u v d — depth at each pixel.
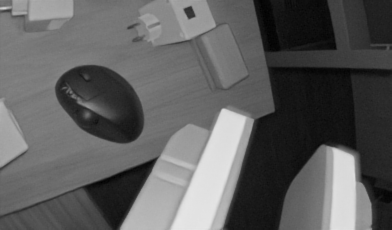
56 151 0.412
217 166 0.054
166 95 0.485
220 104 0.536
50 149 0.407
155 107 0.478
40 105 0.393
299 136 1.846
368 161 2.114
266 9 0.800
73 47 0.404
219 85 0.496
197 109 0.515
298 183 0.072
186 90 0.500
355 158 2.219
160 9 0.390
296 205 0.067
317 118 1.910
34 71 0.382
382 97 1.862
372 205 2.448
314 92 1.863
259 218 1.782
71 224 0.527
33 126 0.392
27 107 0.384
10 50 0.361
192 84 0.504
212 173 0.052
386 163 1.978
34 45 0.377
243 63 0.496
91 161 0.440
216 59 0.471
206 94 0.520
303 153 1.888
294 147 1.837
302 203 0.063
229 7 0.518
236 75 0.492
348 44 0.563
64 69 0.403
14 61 0.366
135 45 0.448
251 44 0.551
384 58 0.502
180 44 0.484
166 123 0.491
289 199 0.074
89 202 0.540
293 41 0.831
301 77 1.787
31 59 0.378
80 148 0.429
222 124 0.061
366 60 0.537
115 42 0.433
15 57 0.366
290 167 1.846
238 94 0.552
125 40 0.440
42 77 0.389
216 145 0.057
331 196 0.053
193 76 0.503
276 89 1.698
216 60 0.471
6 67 0.361
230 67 0.485
